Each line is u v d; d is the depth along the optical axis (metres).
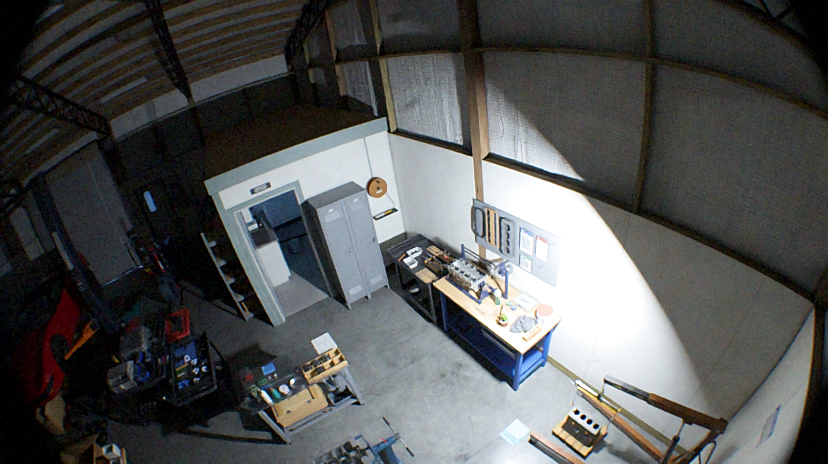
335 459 2.276
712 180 1.682
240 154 4.568
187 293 6.135
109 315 3.903
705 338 1.929
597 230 2.622
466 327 4.406
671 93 1.721
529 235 3.315
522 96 2.856
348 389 3.767
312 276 6.179
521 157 3.205
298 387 3.038
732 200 1.579
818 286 0.996
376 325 4.926
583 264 2.892
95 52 2.818
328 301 5.520
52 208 2.855
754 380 1.495
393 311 5.142
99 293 3.679
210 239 4.554
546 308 3.373
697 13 1.272
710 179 1.695
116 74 4.168
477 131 3.409
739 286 1.588
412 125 4.620
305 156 4.416
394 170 5.363
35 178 2.440
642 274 2.356
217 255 4.829
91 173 5.815
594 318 2.989
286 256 6.901
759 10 0.814
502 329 3.412
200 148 7.660
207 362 3.518
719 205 1.683
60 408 2.864
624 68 1.949
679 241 1.972
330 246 4.673
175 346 3.718
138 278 6.903
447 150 3.981
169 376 3.922
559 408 3.311
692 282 1.954
